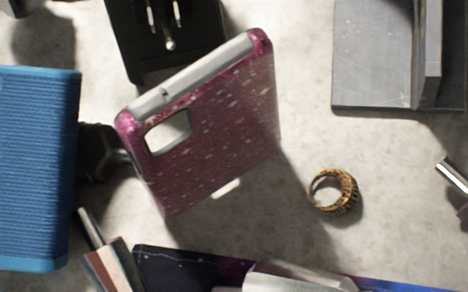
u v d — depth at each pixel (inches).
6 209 24.87
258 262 24.87
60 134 24.83
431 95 25.75
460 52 26.86
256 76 21.68
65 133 24.94
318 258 26.11
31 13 26.59
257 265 24.78
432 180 26.44
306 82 27.19
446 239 26.07
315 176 26.34
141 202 26.66
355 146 26.74
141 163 22.18
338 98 26.72
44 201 24.80
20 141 24.81
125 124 20.65
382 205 26.35
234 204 26.53
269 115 24.01
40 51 27.74
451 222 26.17
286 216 26.40
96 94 27.39
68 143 25.22
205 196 26.17
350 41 27.06
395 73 26.81
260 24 27.63
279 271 24.54
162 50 26.13
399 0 27.26
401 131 26.77
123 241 25.42
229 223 26.42
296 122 26.96
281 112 27.04
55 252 25.06
